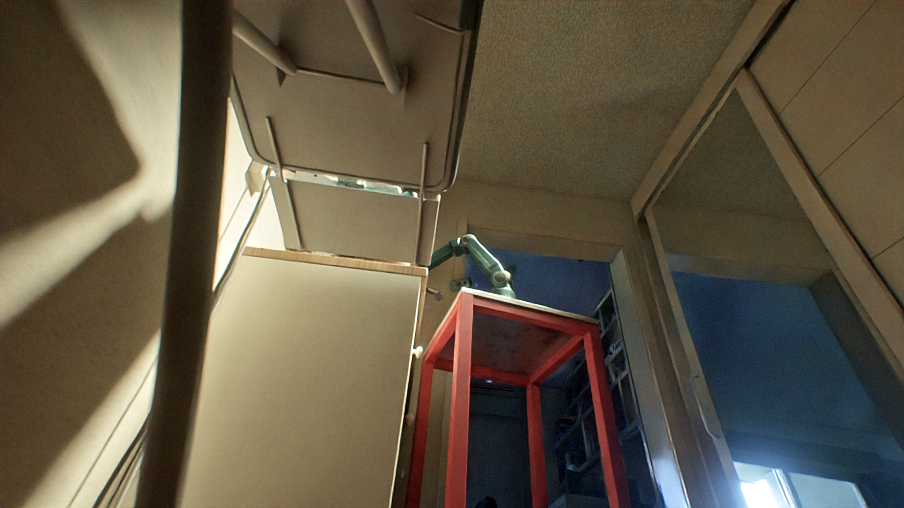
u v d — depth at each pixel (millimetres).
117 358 756
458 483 926
